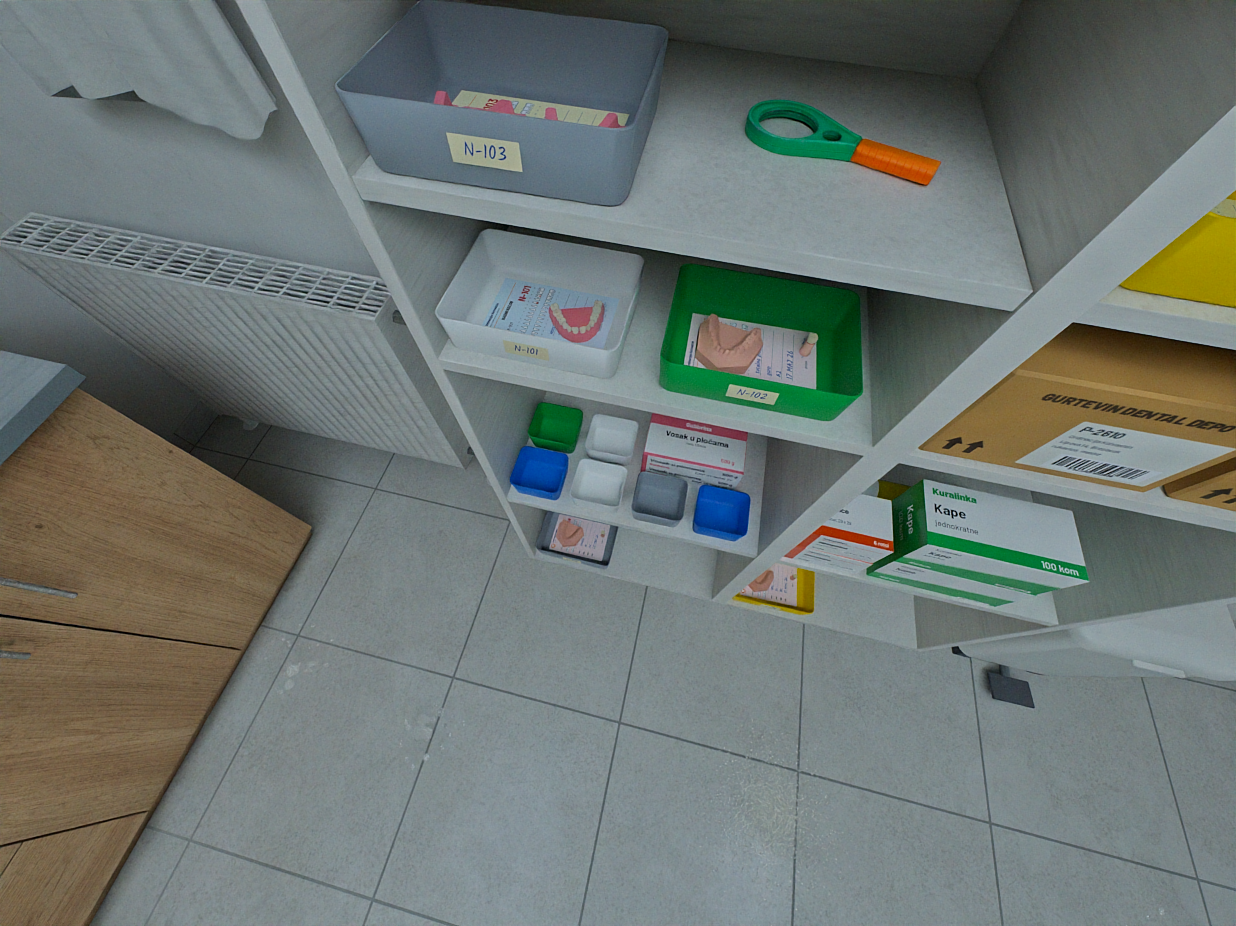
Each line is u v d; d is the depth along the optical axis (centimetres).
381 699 118.0
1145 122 24.5
